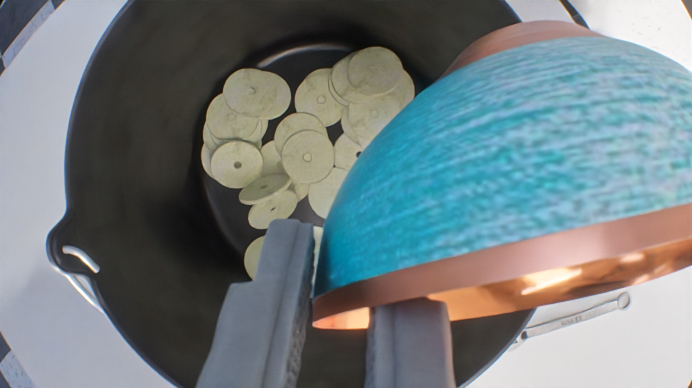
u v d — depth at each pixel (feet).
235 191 1.622
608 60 0.305
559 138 0.275
